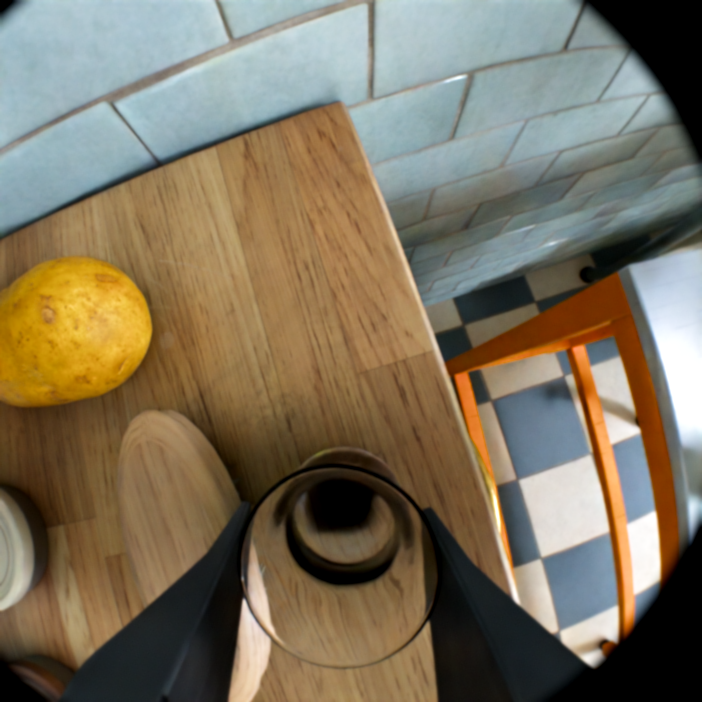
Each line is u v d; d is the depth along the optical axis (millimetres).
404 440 192
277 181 228
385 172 343
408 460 190
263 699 179
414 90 253
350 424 197
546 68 254
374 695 172
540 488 878
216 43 181
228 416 208
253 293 218
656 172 508
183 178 238
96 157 230
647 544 808
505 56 236
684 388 234
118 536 205
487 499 182
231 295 219
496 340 547
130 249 235
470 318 973
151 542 153
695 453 225
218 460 178
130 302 178
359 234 214
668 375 237
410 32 204
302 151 229
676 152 446
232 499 171
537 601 832
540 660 67
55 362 158
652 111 333
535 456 893
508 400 926
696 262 246
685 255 248
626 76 273
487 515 180
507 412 921
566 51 241
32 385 165
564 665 64
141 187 242
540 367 927
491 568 175
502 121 310
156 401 215
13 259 249
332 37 196
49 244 246
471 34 213
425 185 386
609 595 802
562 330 367
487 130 321
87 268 169
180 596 88
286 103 235
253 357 211
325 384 203
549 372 921
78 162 228
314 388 203
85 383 170
